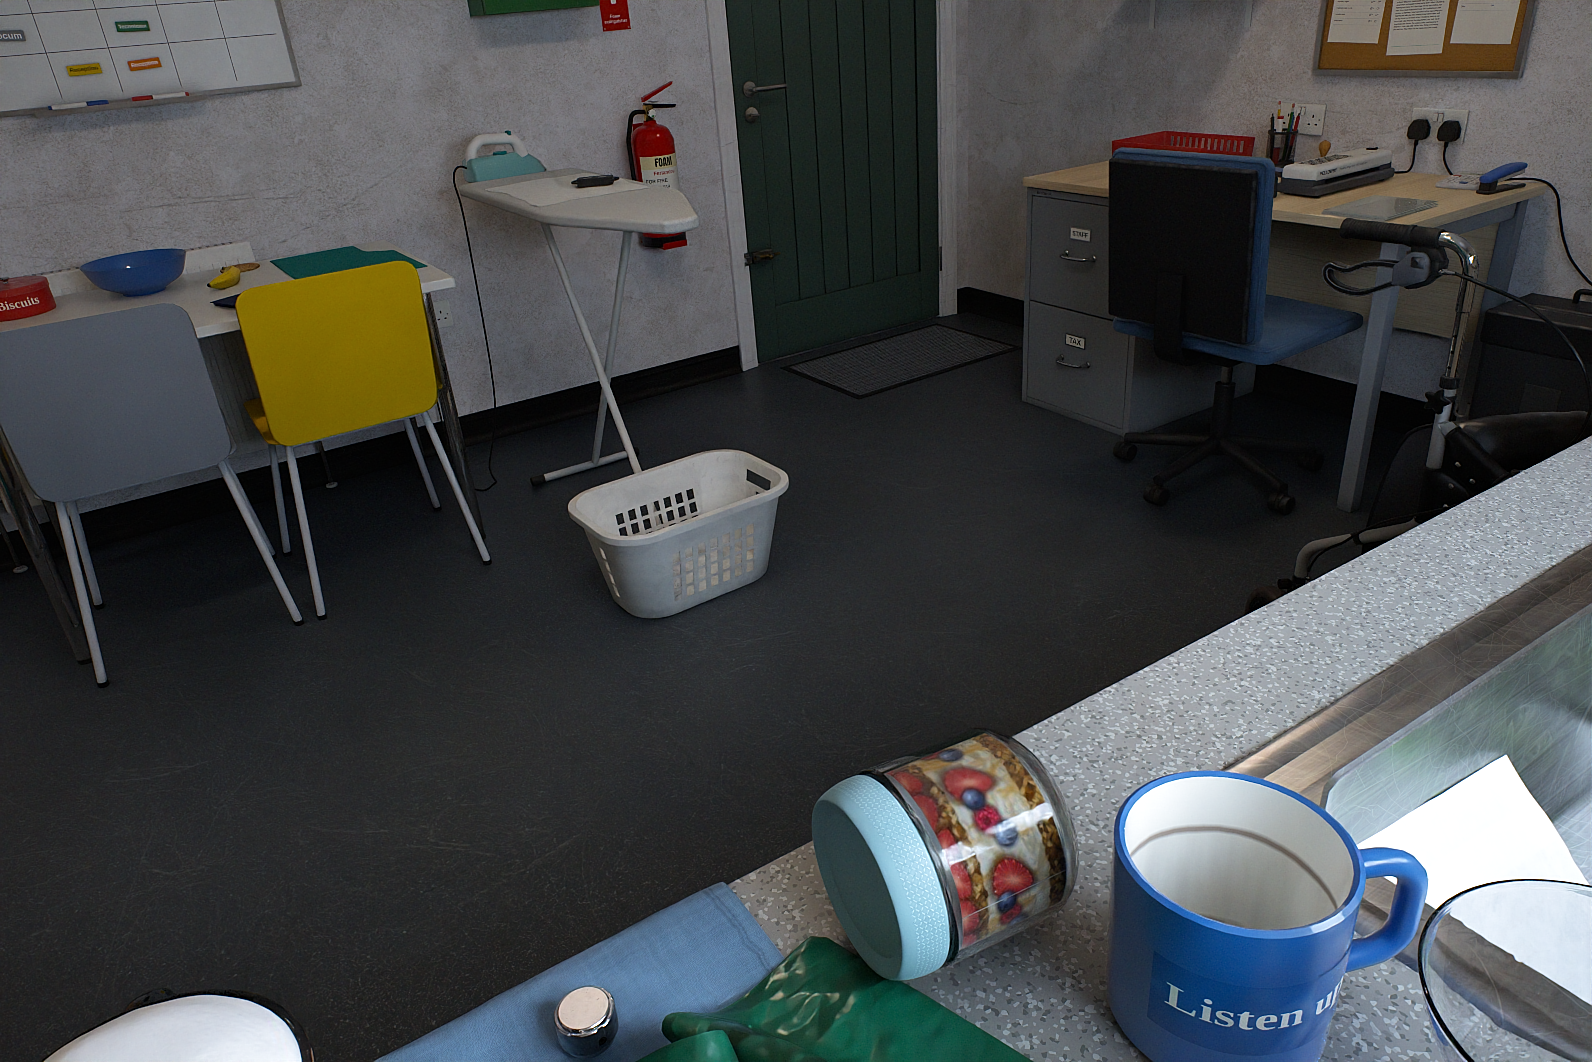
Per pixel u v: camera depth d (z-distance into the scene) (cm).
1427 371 306.2
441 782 203.8
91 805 205.5
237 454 319.2
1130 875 39.5
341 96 308.8
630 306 380.3
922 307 452.8
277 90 299.7
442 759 210.2
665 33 353.4
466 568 282.4
